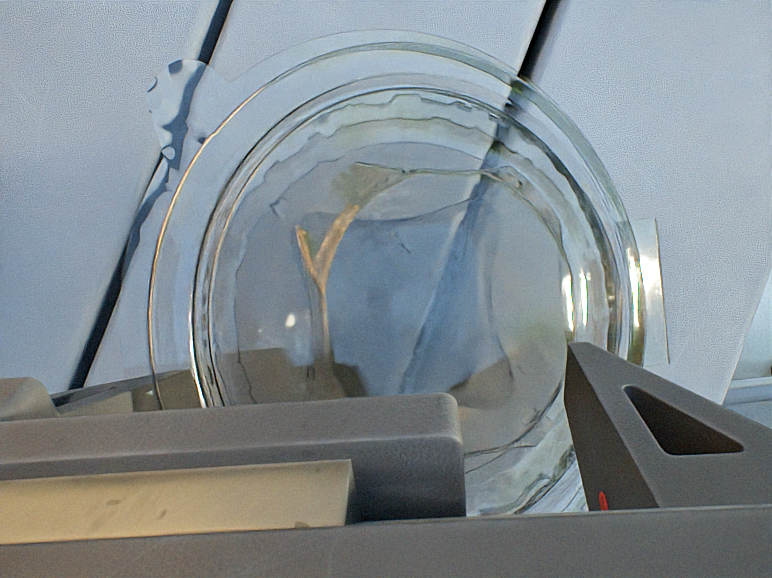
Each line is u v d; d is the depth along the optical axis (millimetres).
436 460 55
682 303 185
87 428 61
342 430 56
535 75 187
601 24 186
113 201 184
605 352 107
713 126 186
